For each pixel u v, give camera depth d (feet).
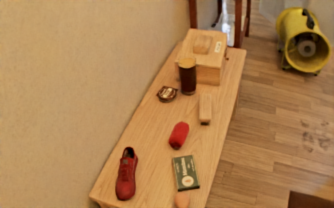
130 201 2.486
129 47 2.713
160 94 3.198
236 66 3.505
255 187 4.058
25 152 1.684
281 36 5.961
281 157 4.316
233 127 4.810
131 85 3.010
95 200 2.587
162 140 2.865
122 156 2.616
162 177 2.600
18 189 1.681
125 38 2.576
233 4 8.173
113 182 2.627
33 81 1.584
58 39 1.680
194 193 2.461
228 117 2.957
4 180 1.533
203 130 2.884
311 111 4.856
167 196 2.475
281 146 4.447
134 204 2.463
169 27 3.644
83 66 2.068
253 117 4.904
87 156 2.495
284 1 6.004
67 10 1.651
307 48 4.897
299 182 3.995
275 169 4.197
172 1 3.474
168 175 2.605
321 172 4.036
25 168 1.715
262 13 7.476
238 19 3.862
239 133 4.715
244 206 3.899
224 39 3.394
